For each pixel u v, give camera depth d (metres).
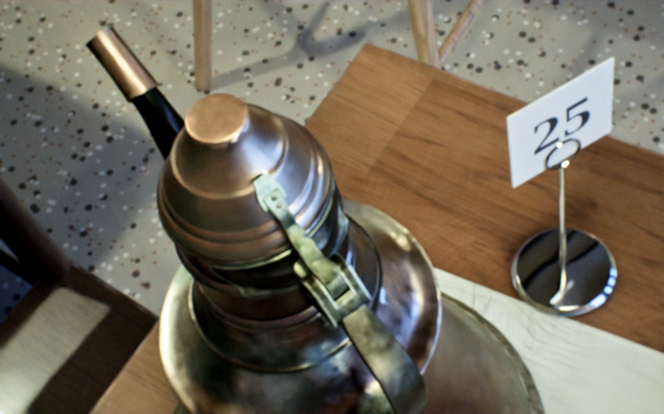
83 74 2.011
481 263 0.843
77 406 1.161
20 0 2.131
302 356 0.572
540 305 0.811
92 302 1.222
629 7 1.893
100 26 2.065
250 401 0.592
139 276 1.776
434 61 1.612
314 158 0.518
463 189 0.879
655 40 1.850
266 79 1.939
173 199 0.509
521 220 0.857
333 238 0.528
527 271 0.824
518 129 0.663
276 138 0.501
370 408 0.590
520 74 1.858
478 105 0.917
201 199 0.496
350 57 1.934
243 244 0.503
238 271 0.515
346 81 0.952
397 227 0.649
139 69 0.584
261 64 1.958
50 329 1.213
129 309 1.210
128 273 1.782
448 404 0.654
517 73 1.860
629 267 0.822
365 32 1.957
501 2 1.943
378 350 0.509
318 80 1.920
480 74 1.872
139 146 1.908
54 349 1.200
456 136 0.905
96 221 1.843
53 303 1.230
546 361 0.795
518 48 1.886
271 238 0.504
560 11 1.912
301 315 0.557
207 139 0.481
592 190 0.860
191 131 0.485
